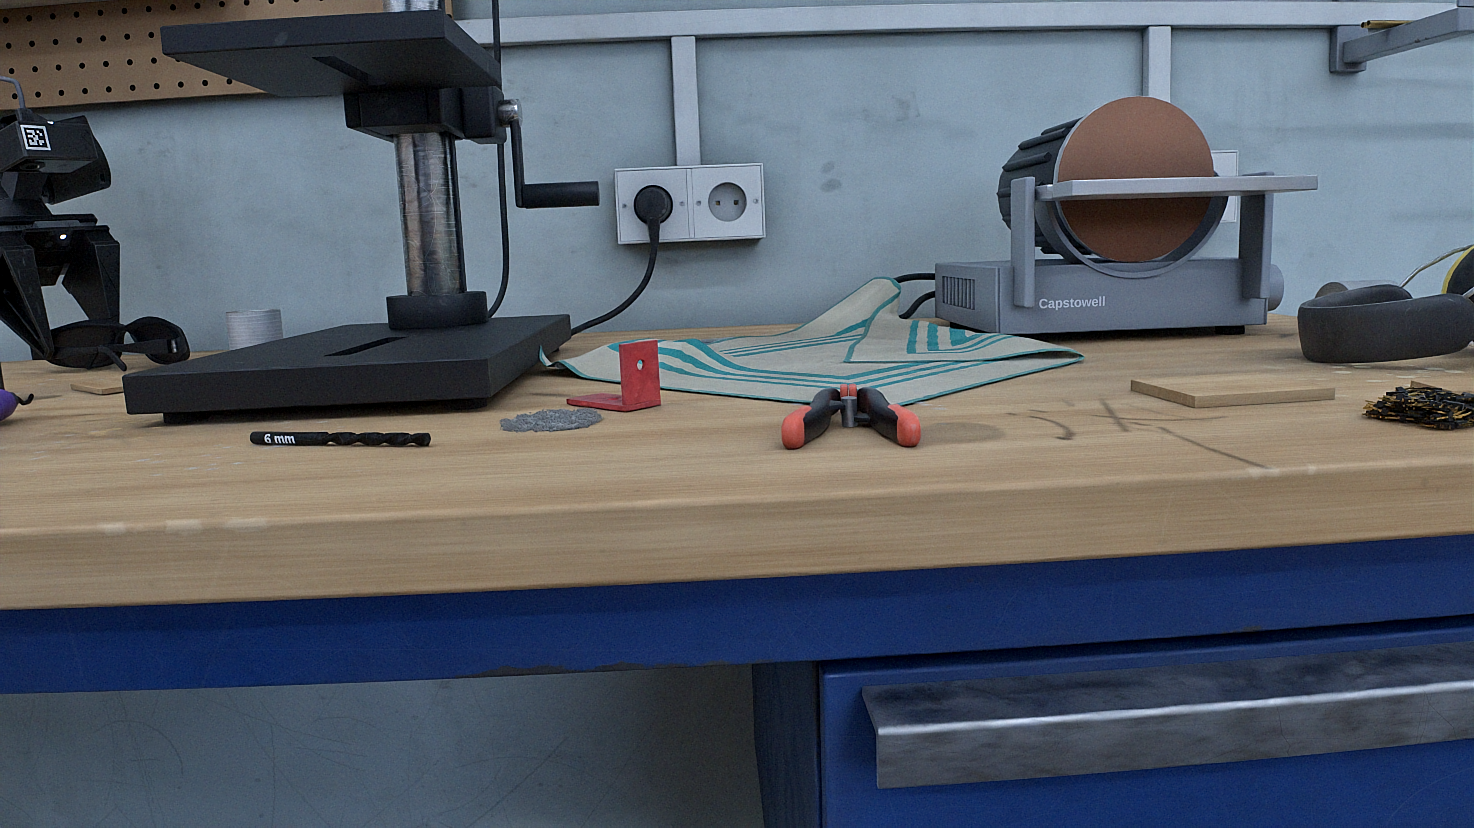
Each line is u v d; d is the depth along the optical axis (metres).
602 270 1.015
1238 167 1.023
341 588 0.321
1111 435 0.392
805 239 1.018
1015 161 0.841
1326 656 0.370
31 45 0.929
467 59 0.581
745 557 0.325
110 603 0.319
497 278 1.012
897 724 0.336
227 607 0.351
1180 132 0.710
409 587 0.322
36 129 0.780
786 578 0.358
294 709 1.086
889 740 0.334
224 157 0.978
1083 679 0.363
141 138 0.971
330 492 0.349
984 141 1.007
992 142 1.008
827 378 0.580
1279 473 0.328
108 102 0.944
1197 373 0.552
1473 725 0.344
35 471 0.406
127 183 0.978
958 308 0.832
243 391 0.506
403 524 0.318
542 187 0.763
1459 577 0.370
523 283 1.014
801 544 0.325
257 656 0.355
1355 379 0.508
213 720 1.085
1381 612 0.371
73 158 0.808
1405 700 0.341
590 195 0.764
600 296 1.019
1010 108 1.002
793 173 1.005
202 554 0.317
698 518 0.322
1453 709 0.342
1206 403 0.444
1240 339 0.714
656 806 1.125
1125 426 0.409
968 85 0.997
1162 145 0.711
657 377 0.509
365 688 1.085
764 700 0.790
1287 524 0.331
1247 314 0.735
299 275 1.003
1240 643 0.373
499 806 1.117
